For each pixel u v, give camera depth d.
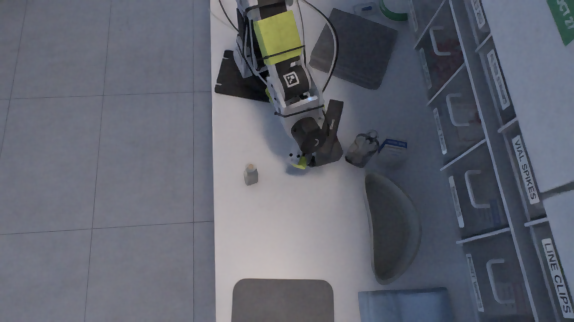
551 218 0.246
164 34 2.101
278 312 0.825
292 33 0.676
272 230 0.885
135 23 2.114
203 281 1.690
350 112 0.997
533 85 0.256
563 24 0.229
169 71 2.027
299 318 0.823
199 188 1.827
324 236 0.887
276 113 0.739
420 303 0.832
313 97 0.717
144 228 1.751
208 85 2.012
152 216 1.771
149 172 1.839
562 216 0.237
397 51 1.068
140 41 2.077
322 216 0.903
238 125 0.967
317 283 0.849
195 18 2.147
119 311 1.631
